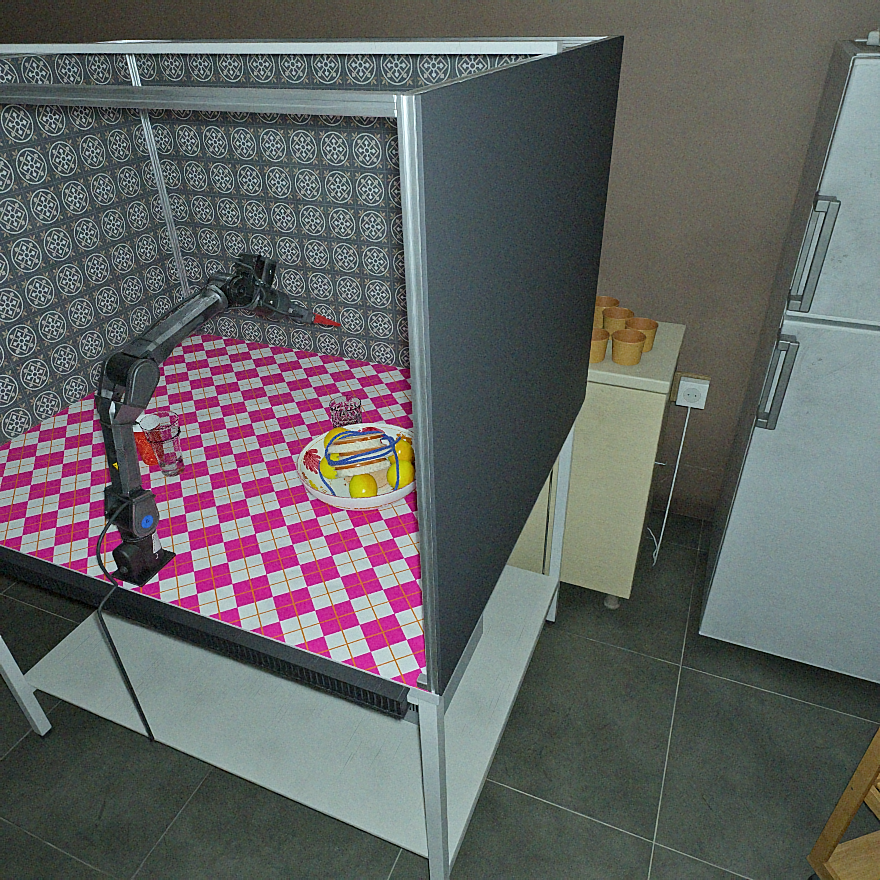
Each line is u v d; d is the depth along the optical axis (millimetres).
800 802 1830
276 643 1206
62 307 1855
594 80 1248
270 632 1223
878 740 1362
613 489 2126
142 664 1982
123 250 2006
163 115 1955
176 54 1840
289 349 2221
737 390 2484
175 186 2069
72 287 1872
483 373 967
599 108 1334
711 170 2148
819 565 1939
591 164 1367
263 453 1711
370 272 1959
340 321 2091
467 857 1733
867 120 1374
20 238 1707
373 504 1417
